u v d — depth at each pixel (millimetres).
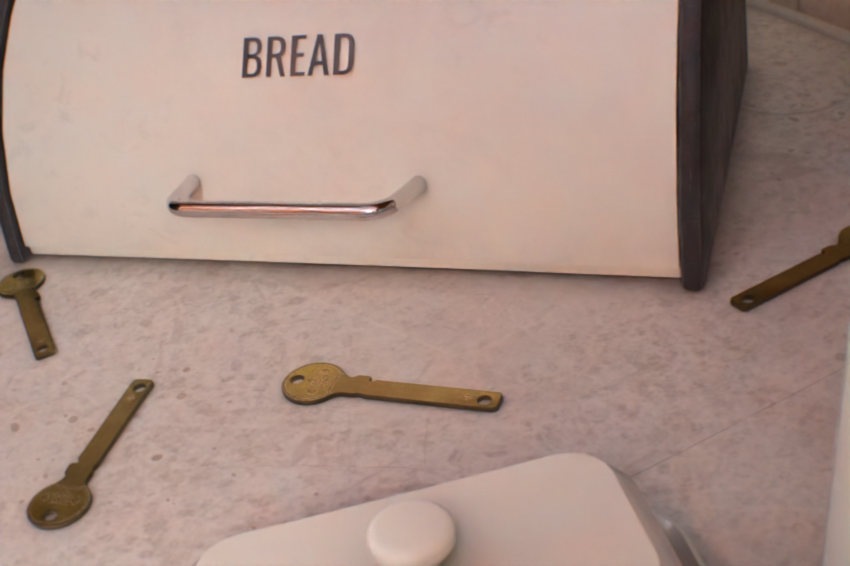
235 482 479
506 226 559
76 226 645
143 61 604
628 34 519
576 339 524
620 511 335
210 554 346
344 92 567
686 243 528
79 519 473
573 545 327
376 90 562
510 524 338
